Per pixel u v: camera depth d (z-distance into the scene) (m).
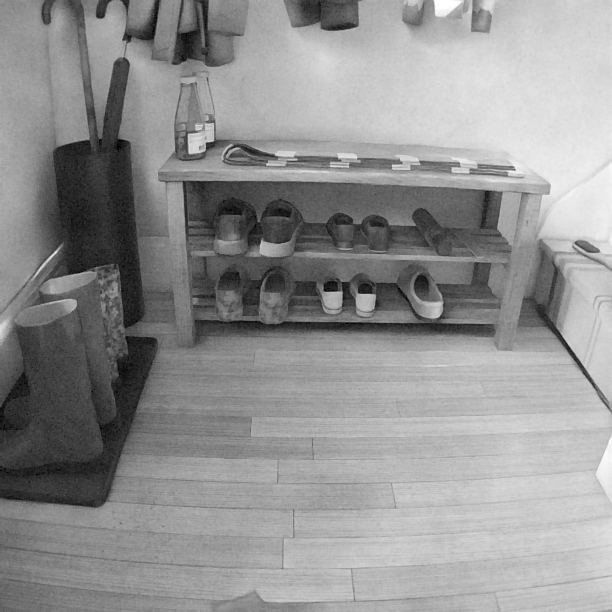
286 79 1.455
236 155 1.316
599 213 1.629
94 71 1.417
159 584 0.825
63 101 1.450
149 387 1.288
